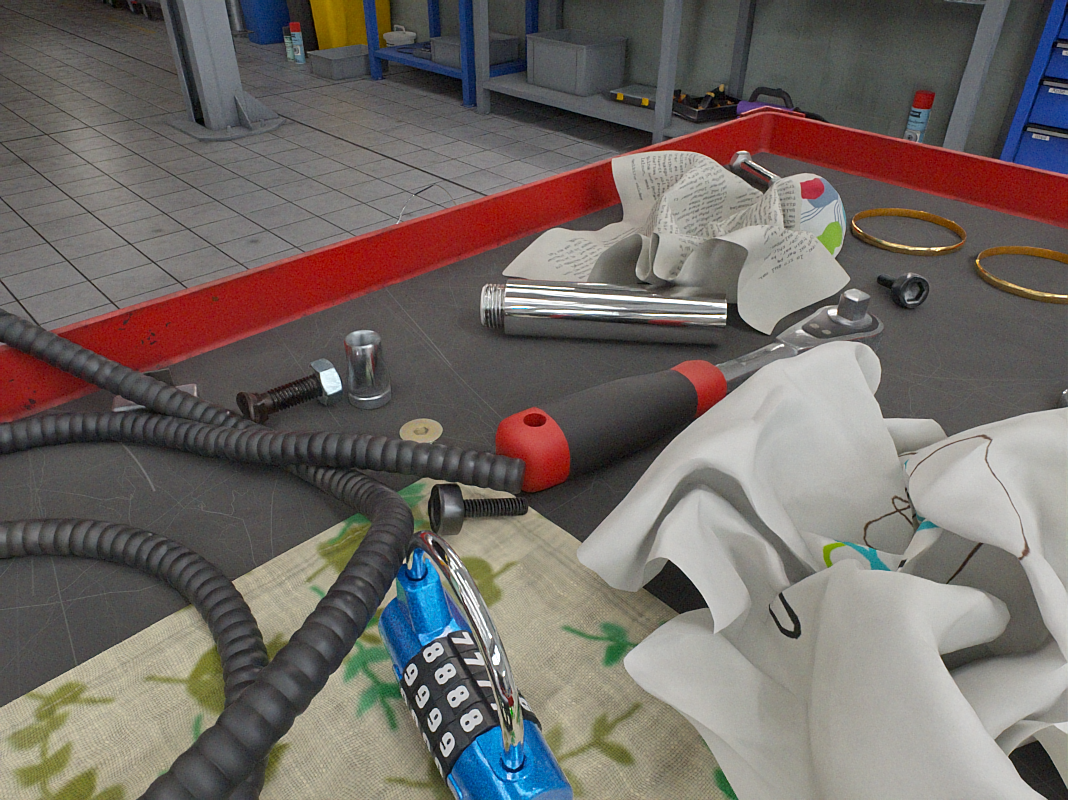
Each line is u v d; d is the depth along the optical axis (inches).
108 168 126.39
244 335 14.44
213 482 11.01
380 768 7.47
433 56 165.53
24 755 7.56
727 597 7.60
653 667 7.68
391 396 12.83
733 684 7.76
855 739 6.37
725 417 8.46
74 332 12.37
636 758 7.55
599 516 10.46
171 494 10.79
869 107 121.67
